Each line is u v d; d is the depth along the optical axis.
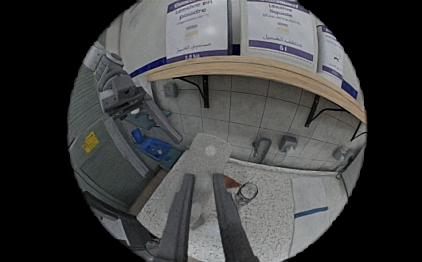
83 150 0.243
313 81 0.094
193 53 0.201
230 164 0.536
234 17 0.187
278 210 0.274
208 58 0.142
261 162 0.498
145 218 0.223
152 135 0.851
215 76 0.359
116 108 0.092
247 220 0.266
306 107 0.279
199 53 0.198
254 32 0.118
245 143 0.496
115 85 0.071
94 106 0.355
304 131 0.332
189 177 0.094
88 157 0.292
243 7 0.084
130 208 0.671
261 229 0.217
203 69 0.157
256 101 0.359
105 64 0.067
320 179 0.322
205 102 0.422
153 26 0.251
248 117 0.411
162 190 0.374
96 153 0.399
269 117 0.374
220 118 0.464
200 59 0.146
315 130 0.302
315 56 0.086
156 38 0.302
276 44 0.117
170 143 0.779
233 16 0.185
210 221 0.272
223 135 0.518
